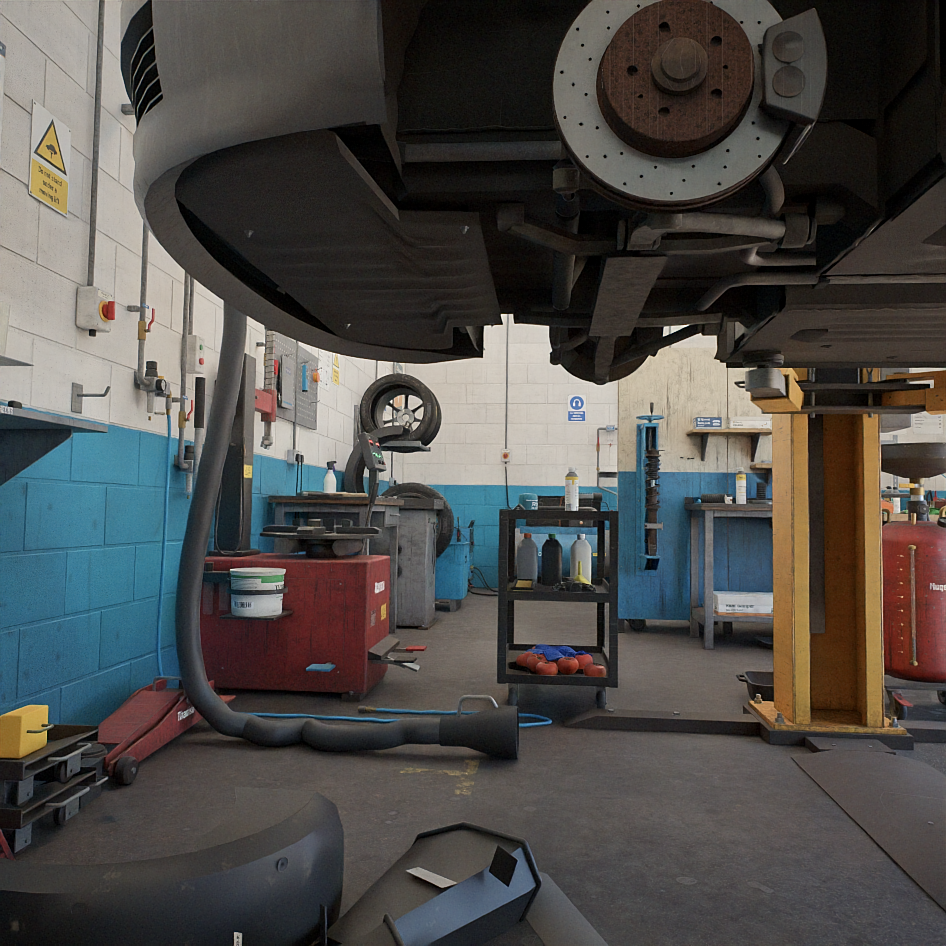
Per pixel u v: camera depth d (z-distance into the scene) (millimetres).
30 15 2472
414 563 5596
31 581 2501
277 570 3372
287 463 4950
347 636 3473
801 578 2930
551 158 1374
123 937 1207
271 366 4288
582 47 1094
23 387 2454
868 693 2886
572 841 2006
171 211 1395
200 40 1093
